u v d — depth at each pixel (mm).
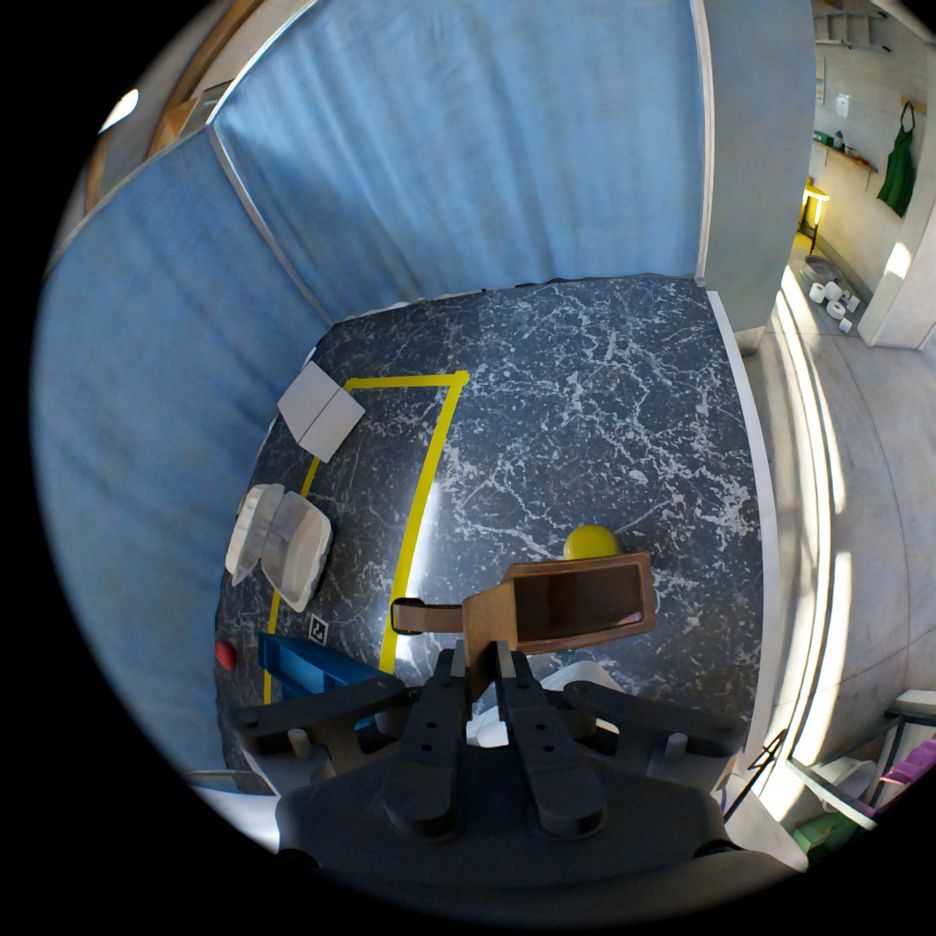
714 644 293
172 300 332
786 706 529
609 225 635
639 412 521
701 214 549
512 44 295
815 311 1533
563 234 670
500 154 511
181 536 341
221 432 544
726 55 356
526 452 520
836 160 1236
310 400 572
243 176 427
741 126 539
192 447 429
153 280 250
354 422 627
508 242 709
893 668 366
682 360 565
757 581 326
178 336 377
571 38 283
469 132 469
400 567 435
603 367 591
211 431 504
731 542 368
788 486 1041
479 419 578
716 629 305
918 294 854
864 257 1362
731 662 270
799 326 1491
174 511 335
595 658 319
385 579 425
